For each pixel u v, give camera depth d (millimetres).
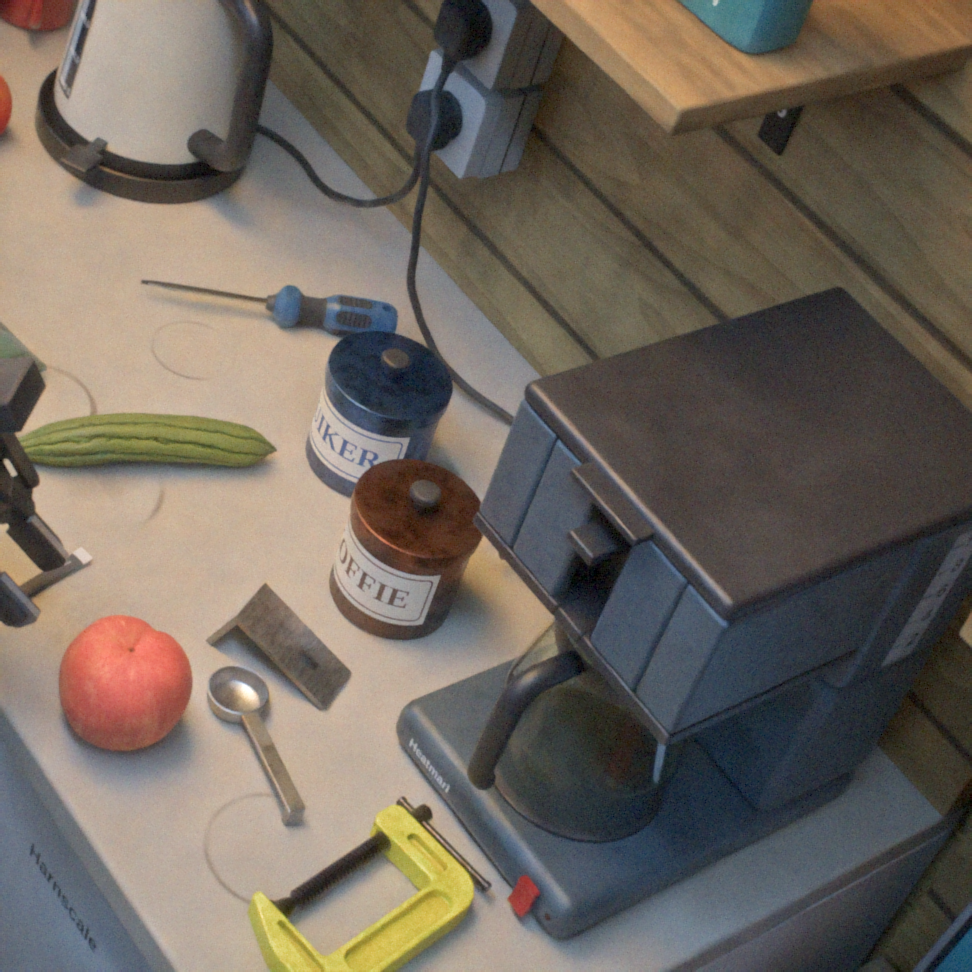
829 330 1375
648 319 1665
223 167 1760
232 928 1327
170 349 1683
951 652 1512
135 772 1389
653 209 1629
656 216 1629
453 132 1691
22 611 1318
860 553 1233
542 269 1747
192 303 1728
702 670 1205
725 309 1597
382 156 1873
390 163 1867
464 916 1375
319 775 1429
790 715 1403
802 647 1274
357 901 1367
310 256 1813
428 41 1784
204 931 1320
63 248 1731
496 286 1798
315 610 1532
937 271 1435
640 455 1237
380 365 1599
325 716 1466
